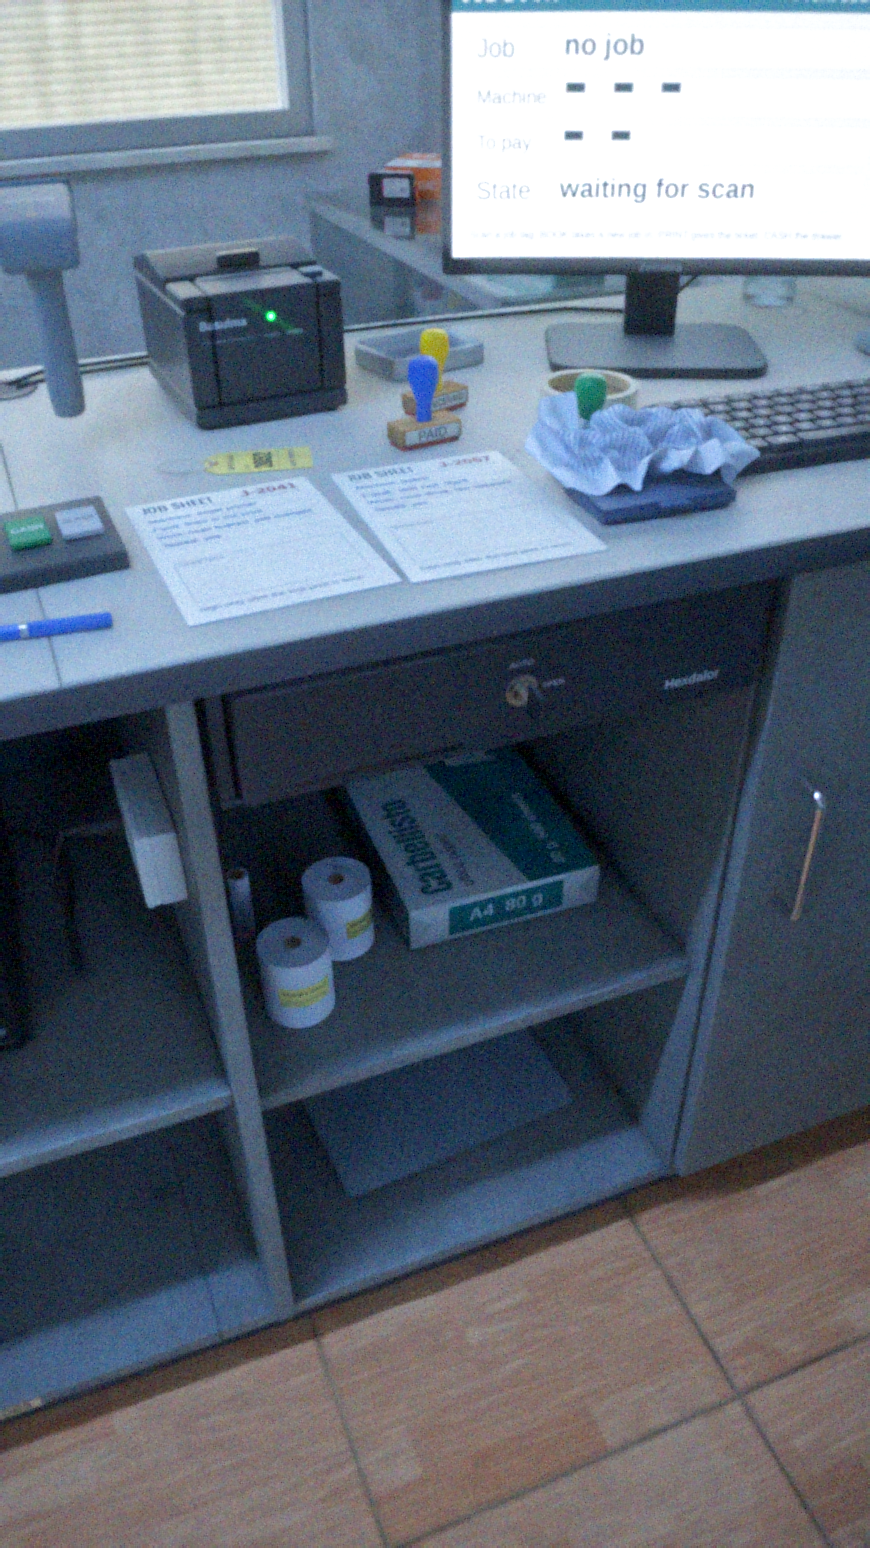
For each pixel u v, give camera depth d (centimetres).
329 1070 105.5
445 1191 131.2
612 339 121.2
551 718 84.8
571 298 158.6
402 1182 132.2
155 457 98.2
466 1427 119.3
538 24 103.9
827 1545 109.4
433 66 232.2
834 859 108.5
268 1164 105.3
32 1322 118.7
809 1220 138.4
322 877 115.0
